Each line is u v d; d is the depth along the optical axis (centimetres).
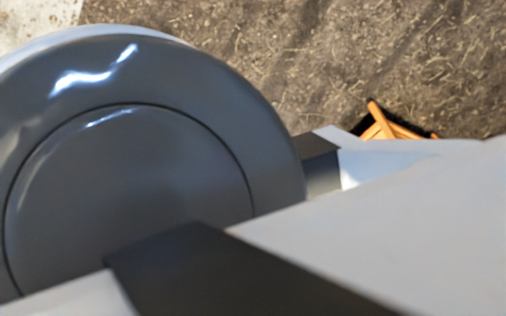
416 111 203.3
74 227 7.2
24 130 7.2
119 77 7.6
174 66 7.8
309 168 9.2
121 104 7.6
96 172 7.3
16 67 7.2
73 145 7.2
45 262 7.1
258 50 158.4
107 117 7.4
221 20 146.4
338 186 9.5
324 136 10.0
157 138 7.6
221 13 144.7
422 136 217.5
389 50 173.4
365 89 185.4
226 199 7.9
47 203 7.1
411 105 199.4
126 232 7.5
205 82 8.0
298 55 164.4
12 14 128.0
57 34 14.4
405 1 159.3
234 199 7.9
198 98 7.9
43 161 7.1
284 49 160.9
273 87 172.3
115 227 7.4
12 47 134.8
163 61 7.8
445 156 6.0
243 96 8.2
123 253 5.1
